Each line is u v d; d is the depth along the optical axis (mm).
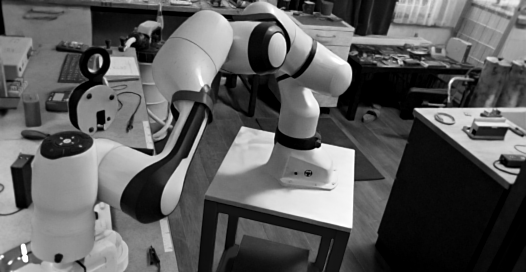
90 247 699
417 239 1987
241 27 928
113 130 1387
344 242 1229
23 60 1646
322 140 3220
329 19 3386
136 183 673
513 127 1934
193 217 2302
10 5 2562
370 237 2359
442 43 4356
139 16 3415
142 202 671
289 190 1317
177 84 782
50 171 618
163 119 2775
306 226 1231
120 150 719
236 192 1272
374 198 2681
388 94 4220
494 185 1584
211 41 838
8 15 2583
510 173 1559
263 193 1286
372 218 2506
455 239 1769
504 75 2950
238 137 1552
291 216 1223
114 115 1384
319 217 1225
